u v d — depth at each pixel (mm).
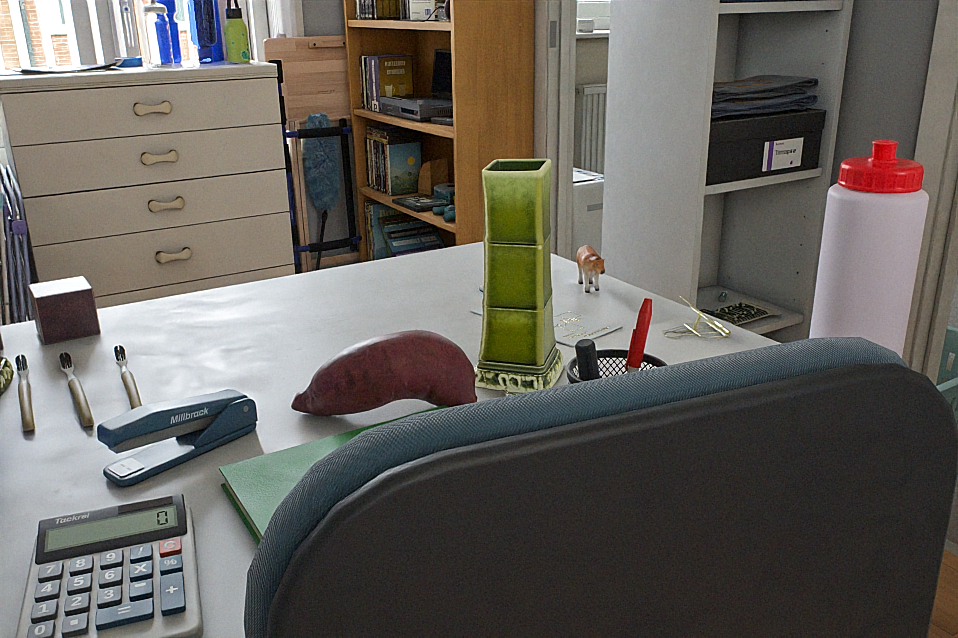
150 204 2596
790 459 424
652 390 405
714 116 1640
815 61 1777
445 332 1020
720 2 1584
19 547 629
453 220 2775
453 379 794
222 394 778
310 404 804
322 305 1118
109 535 611
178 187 2637
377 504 343
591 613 407
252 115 2689
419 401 846
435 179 3151
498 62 2586
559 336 995
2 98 2331
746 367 425
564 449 369
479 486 358
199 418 749
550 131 2696
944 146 1611
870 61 1713
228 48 2723
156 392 876
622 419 382
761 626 457
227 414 765
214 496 690
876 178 734
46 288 1012
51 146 2426
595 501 385
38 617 531
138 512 631
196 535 640
